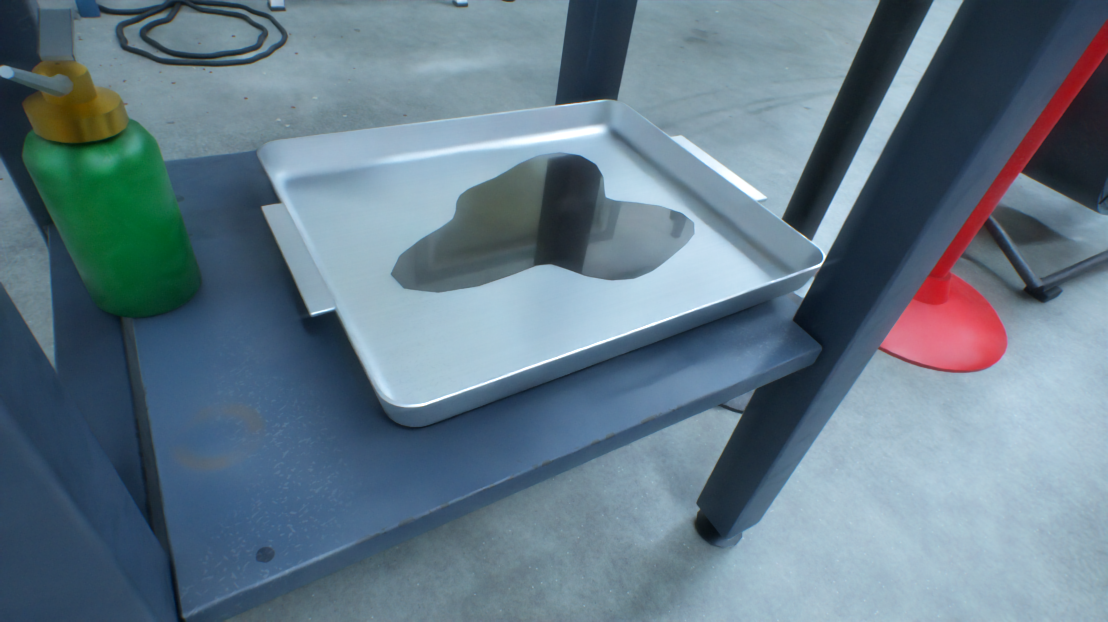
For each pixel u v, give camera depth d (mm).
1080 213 1384
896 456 789
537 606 588
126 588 216
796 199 749
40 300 776
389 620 561
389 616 563
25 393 169
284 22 1535
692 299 472
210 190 491
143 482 330
